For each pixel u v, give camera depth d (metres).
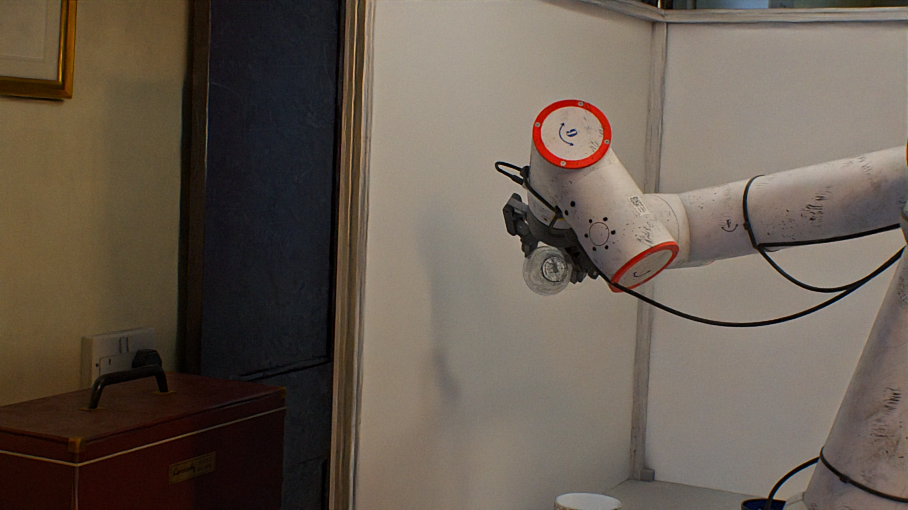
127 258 2.135
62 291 2.009
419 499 1.636
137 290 2.163
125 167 2.116
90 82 2.031
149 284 2.188
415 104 1.558
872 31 2.090
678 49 2.237
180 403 1.830
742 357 2.212
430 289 1.622
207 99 2.195
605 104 2.079
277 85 2.388
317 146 2.521
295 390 2.495
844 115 2.116
